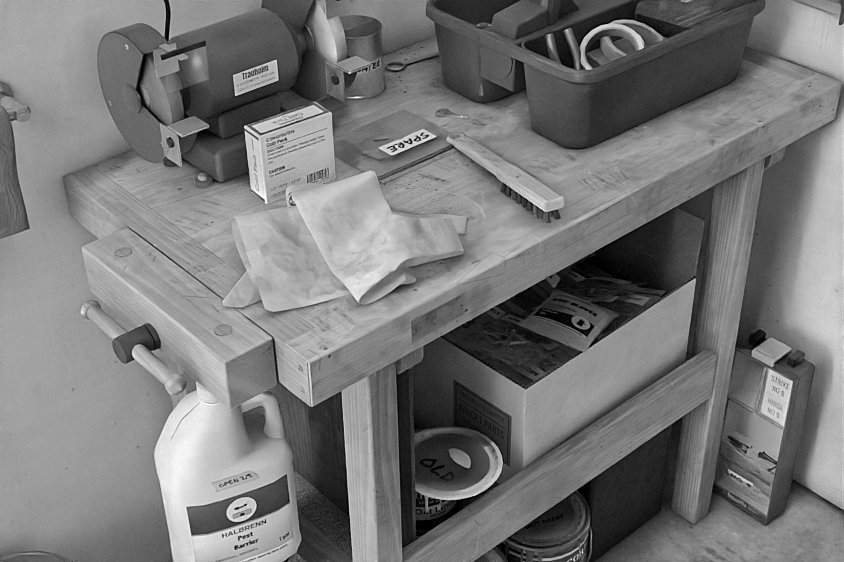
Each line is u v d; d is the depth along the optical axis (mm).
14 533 1950
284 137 1623
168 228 1613
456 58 1872
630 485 2201
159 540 2177
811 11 1951
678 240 1997
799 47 1994
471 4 1932
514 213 1631
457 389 1901
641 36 1834
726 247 1972
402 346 1481
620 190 1675
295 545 1689
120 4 1680
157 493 2125
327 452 1842
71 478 1980
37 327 1813
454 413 1935
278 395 1893
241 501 1591
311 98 1792
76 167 1742
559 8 1795
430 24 2085
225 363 1386
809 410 2283
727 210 1940
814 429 2292
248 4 1820
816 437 2296
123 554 2132
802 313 2205
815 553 2246
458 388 1898
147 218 1634
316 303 1472
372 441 1542
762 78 1947
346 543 1828
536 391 1797
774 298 2241
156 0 1714
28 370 1835
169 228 1613
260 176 1639
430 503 1786
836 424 2246
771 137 1860
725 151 1788
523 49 1730
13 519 1936
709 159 1768
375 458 1560
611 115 1761
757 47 2055
